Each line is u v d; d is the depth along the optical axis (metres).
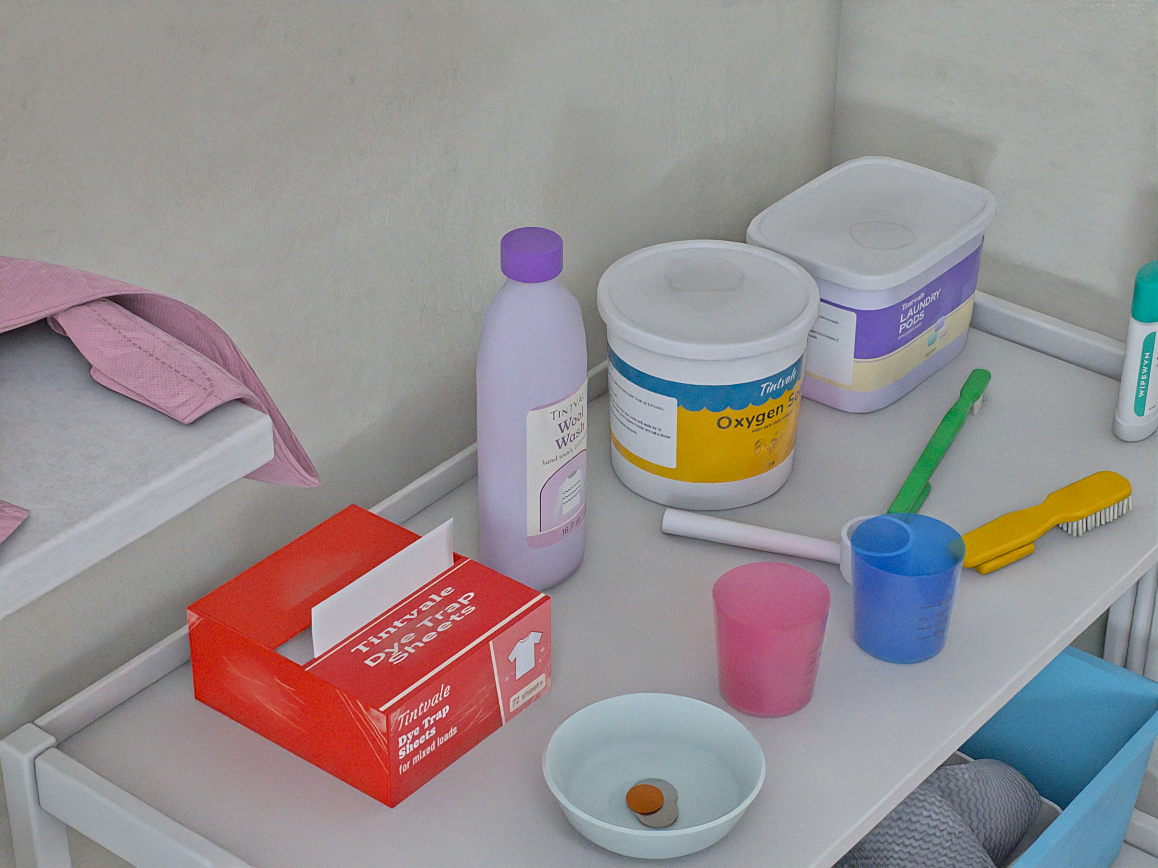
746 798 1.226
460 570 1.344
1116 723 1.754
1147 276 1.522
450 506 1.505
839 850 1.258
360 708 1.253
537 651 1.332
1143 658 1.815
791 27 1.722
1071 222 1.718
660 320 1.458
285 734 1.305
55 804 1.281
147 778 1.291
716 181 1.713
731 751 1.276
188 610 1.315
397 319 1.484
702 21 1.633
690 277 1.502
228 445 0.927
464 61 1.452
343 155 1.395
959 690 1.358
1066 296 1.746
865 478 1.534
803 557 1.454
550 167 1.555
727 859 1.242
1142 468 1.546
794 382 1.483
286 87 1.339
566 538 1.420
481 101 1.477
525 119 1.517
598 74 1.561
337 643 1.289
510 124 1.507
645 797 1.262
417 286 1.489
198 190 1.313
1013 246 1.757
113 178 1.261
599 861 1.240
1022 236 1.749
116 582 1.366
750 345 1.433
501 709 1.323
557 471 1.390
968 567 1.442
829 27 1.762
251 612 1.311
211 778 1.291
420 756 1.276
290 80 1.340
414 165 1.448
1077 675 1.760
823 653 1.385
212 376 0.946
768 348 1.440
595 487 1.523
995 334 1.689
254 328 1.385
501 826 1.262
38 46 1.193
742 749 1.269
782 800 1.280
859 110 1.793
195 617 1.313
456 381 1.553
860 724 1.333
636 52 1.586
